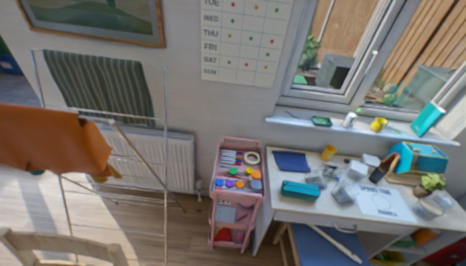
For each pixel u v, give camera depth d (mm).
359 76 1234
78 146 552
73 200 1668
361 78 1241
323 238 1158
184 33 969
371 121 1348
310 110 1377
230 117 1270
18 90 2861
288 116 1284
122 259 694
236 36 957
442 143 1238
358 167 1192
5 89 2846
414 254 1342
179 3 890
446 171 1444
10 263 1292
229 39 968
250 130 1326
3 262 1292
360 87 1267
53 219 1533
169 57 1049
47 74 1163
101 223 1547
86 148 554
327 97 1340
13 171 1823
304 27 1083
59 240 668
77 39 1023
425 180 1092
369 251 1353
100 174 704
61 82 920
